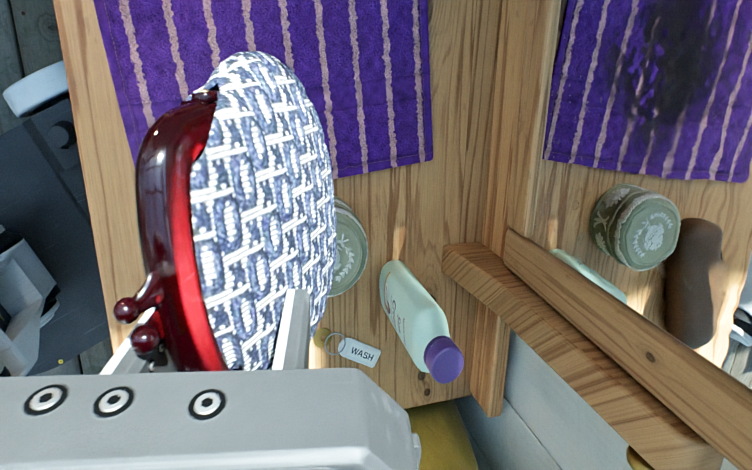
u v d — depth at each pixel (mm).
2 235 857
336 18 408
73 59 361
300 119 176
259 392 103
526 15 414
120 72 370
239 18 385
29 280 829
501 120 466
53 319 1035
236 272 151
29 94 882
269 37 396
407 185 478
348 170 450
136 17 363
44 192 960
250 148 151
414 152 466
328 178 202
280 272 170
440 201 496
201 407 97
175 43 376
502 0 451
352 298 496
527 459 516
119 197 399
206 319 143
